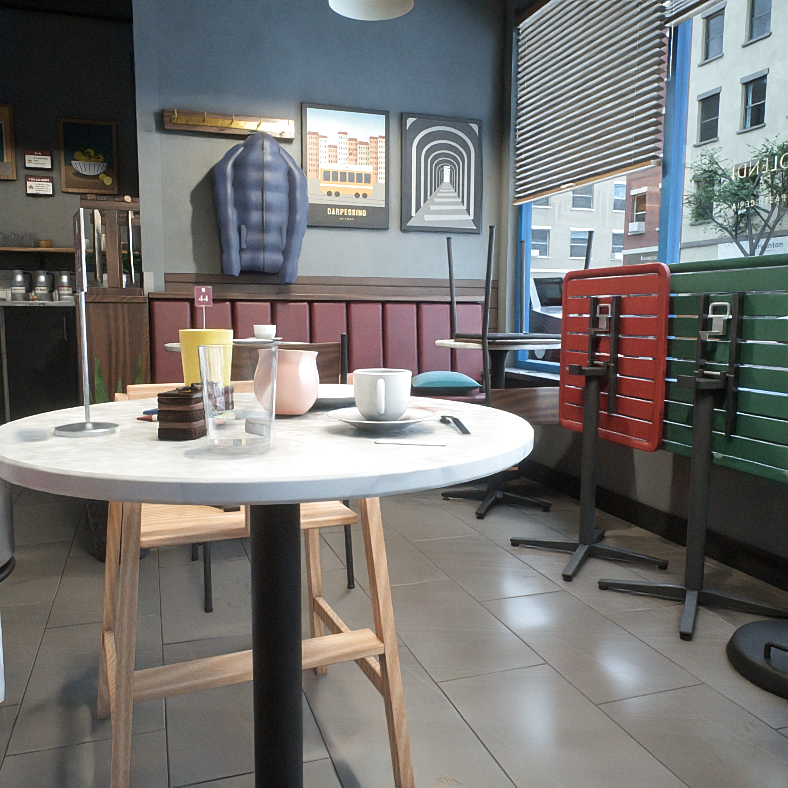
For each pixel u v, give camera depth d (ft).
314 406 3.105
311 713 5.135
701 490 6.891
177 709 5.180
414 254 12.749
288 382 2.759
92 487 1.855
